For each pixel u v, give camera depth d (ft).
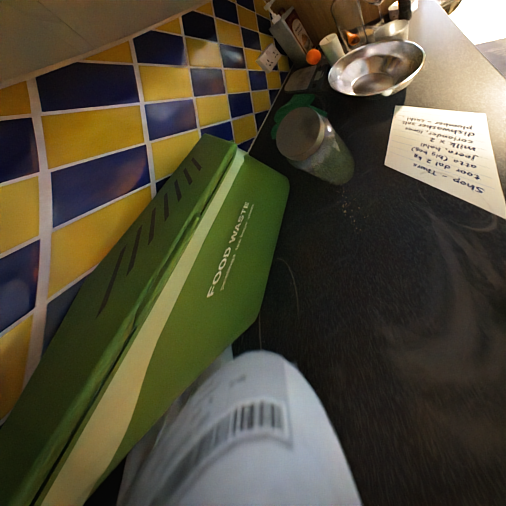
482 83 0.720
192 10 1.334
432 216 0.548
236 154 0.669
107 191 0.858
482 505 0.368
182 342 0.464
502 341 0.406
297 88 1.744
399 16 1.388
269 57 1.945
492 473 0.371
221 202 0.569
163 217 0.587
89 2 0.649
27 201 0.720
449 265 0.481
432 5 1.309
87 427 0.354
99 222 0.835
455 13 4.264
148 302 0.378
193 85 1.251
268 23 2.183
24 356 0.726
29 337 0.730
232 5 1.697
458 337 0.429
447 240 0.505
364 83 1.178
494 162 0.548
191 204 0.519
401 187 0.641
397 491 0.406
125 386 0.384
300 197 0.891
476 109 0.668
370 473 0.426
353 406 0.465
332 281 0.599
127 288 0.445
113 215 0.867
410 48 0.892
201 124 1.259
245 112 1.636
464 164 0.582
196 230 0.495
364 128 0.924
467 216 0.512
